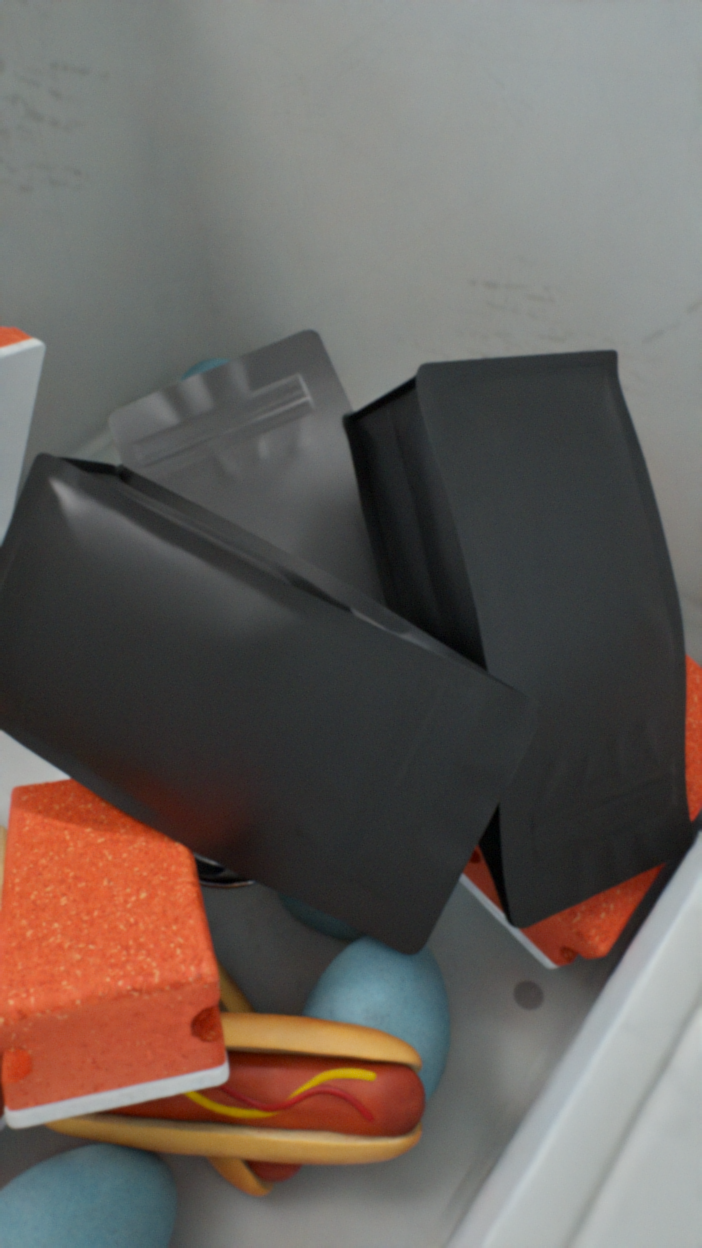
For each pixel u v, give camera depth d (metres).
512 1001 0.467
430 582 0.417
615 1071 0.144
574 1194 0.134
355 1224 0.411
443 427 0.400
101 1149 0.388
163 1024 0.344
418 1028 0.406
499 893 0.416
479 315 0.588
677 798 0.466
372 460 0.435
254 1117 0.377
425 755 0.393
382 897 0.405
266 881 0.409
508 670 0.399
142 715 0.407
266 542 0.447
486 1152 0.427
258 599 0.391
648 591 0.441
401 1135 0.369
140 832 0.422
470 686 0.387
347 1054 0.372
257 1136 0.374
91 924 0.367
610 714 0.431
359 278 0.624
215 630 0.395
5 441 0.558
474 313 0.589
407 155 0.558
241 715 0.395
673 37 0.450
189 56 0.607
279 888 0.409
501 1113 0.437
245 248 0.666
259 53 0.578
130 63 0.603
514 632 0.400
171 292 0.702
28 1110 0.343
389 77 0.540
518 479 0.409
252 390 0.511
